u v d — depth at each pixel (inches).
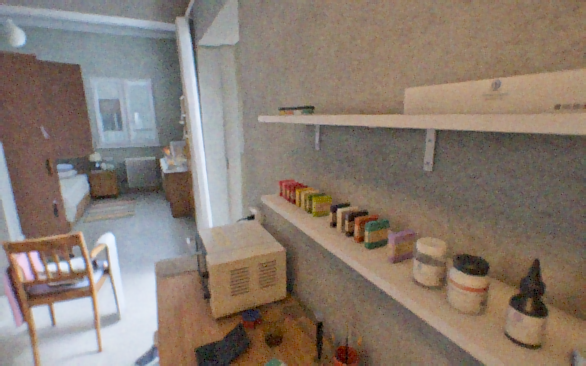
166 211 196.60
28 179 116.56
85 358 77.21
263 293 45.92
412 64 23.95
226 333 41.13
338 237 26.66
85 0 99.27
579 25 14.68
